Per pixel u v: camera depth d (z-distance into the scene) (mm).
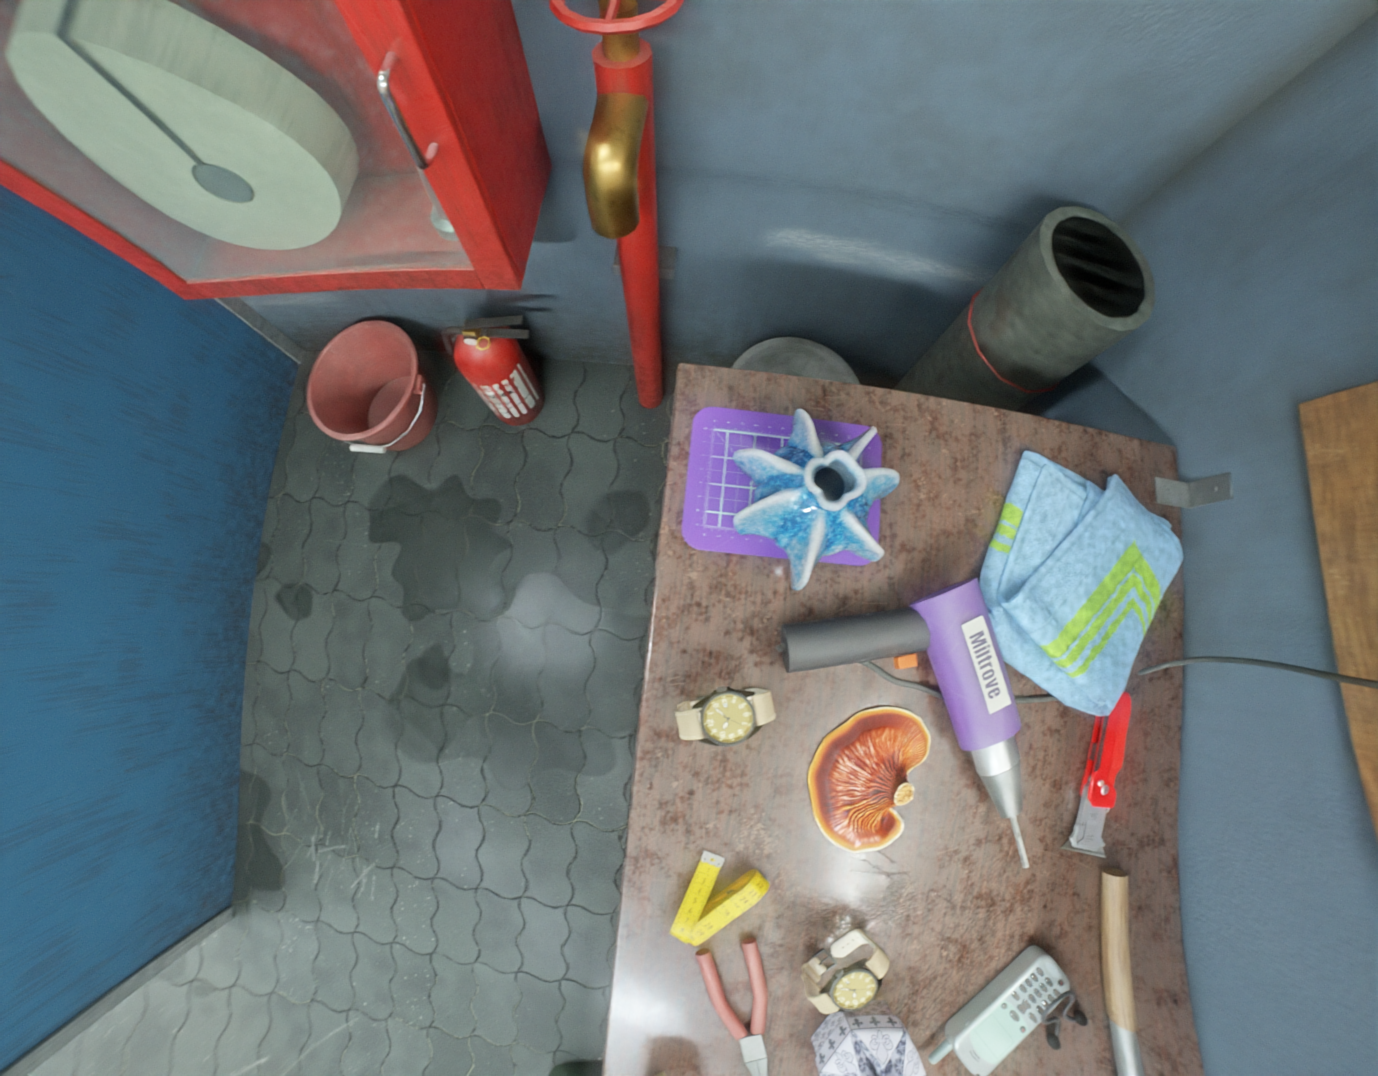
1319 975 400
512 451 1454
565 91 631
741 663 531
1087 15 438
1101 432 567
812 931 485
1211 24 440
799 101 613
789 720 522
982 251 832
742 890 469
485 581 1402
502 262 679
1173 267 581
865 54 523
